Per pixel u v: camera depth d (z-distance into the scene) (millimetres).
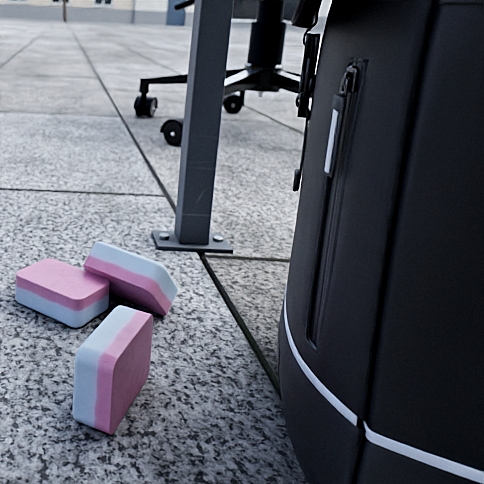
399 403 312
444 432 305
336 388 339
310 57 414
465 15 270
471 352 295
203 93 740
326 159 341
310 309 369
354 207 323
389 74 299
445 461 306
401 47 292
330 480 342
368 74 314
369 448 321
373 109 309
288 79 1527
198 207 771
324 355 348
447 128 281
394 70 296
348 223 328
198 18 728
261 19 1578
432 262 293
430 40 281
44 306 587
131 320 471
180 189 787
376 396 317
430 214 290
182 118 1428
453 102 278
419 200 291
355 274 323
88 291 578
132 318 475
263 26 1564
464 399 300
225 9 719
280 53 1580
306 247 379
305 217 385
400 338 306
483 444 299
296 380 381
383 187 303
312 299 367
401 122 292
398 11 295
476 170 278
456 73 275
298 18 322
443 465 306
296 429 377
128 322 468
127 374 445
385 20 303
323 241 357
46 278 602
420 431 309
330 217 349
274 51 1570
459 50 273
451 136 281
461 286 290
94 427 431
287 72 1618
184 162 769
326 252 352
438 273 293
